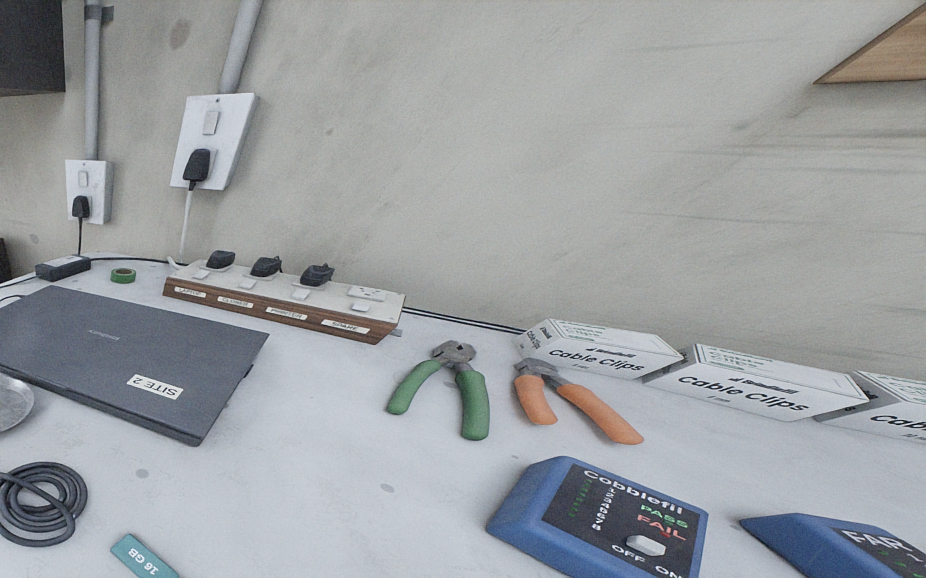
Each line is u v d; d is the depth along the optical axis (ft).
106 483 0.793
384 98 1.218
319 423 0.942
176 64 1.470
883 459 0.821
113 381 0.985
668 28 0.873
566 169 1.114
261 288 1.421
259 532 0.694
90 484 0.791
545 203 1.189
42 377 1.008
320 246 1.670
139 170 1.892
